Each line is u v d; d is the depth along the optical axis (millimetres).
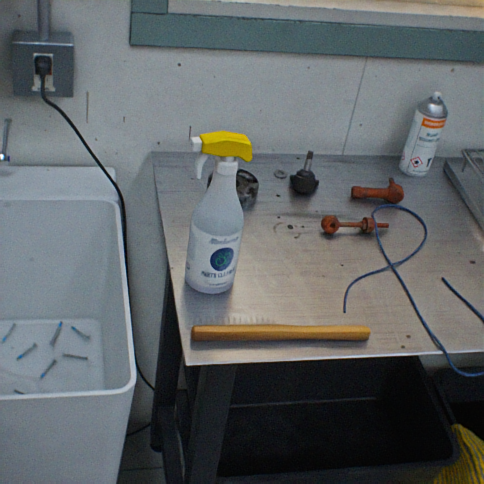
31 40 1413
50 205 1548
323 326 1286
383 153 1773
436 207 1638
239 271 1396
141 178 1695
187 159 1644
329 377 2033
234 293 1350
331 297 1377
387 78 1651
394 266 1468
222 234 1259
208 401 1360
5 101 1523
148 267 1858
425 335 1337
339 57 1598
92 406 1212
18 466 1286
